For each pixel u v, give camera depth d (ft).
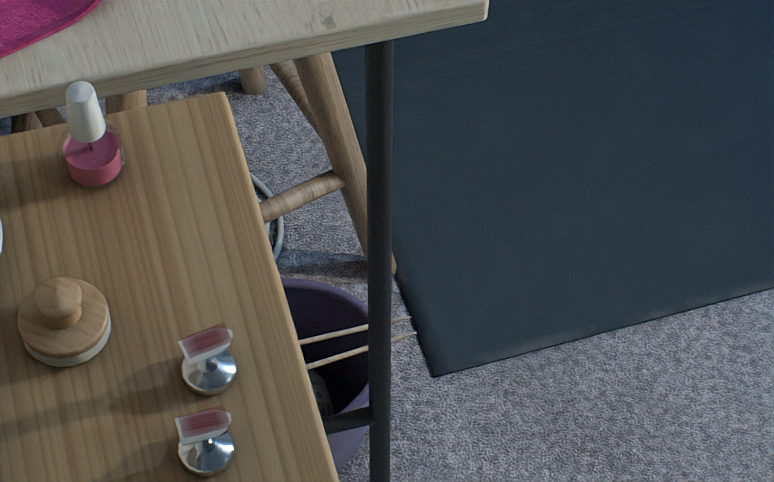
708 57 6.151
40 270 2.673
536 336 5.467
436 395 5.351
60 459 2.487
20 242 2.702
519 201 5.770
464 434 5.275
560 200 5.775
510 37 6.186
